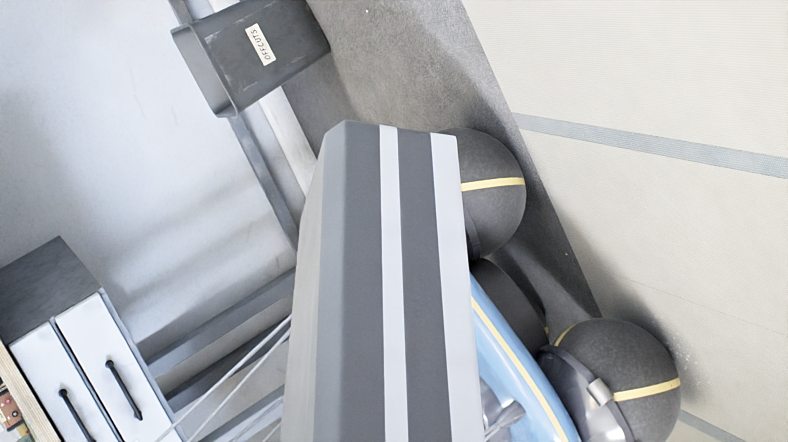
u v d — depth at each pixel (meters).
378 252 0.116
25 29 2.643
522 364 1.634
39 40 2.658
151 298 2.811
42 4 2.655
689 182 1.486
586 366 1.682
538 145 1.808
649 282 1.717
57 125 2.688
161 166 2.799
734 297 1.531
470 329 0.111
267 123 2.907
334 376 0.104
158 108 2.786
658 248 1.642
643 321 1.800
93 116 2.722
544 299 2.112
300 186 2.955
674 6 1.327
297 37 2.396
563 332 1.774
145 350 2.813
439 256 0.117
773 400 1.578
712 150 1.406
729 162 1.387
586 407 1.660
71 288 2.248
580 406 1.664
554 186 1.832
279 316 2.956
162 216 2.809
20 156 2.657
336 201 0.121
